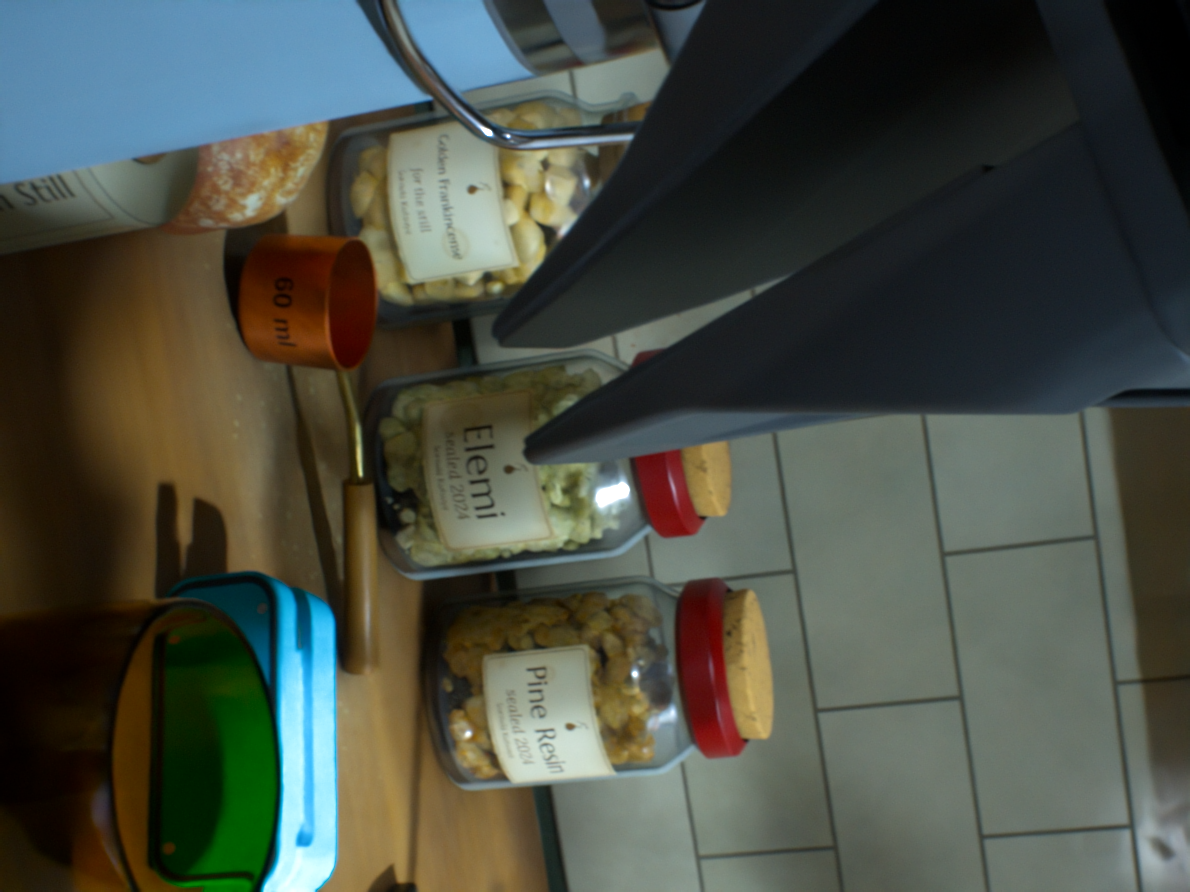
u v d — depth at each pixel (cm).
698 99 15.1
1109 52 11.6
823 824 81.4
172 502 51.2
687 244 16.8
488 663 70.0
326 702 50.4
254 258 56.8
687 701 68.2
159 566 49.9
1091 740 77.7
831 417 17.7
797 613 79.9
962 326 12.7
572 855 84.7
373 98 24.5
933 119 15.8
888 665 79.3
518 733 69.7
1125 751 77.4
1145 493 75.3
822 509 78.8
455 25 22.5
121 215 40.4
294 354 57.3
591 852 84.5
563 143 24.3
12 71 23.4
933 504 77.5
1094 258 11.7
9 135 24.7
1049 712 77.9
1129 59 11.5
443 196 65.4
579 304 17.5
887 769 80.2
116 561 47.5
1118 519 75.7
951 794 79.7
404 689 68.8
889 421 77.4
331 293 60.9
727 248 17.2
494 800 78.6
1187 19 11.8
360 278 60.4
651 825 83.5
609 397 16.4
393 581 69.2
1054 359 12.0
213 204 50.3
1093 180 11.7
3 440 42.8
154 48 22.9
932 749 79.5
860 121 15.3
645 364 16.0
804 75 14.2
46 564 44.0
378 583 67.5
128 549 48.3
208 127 25.0
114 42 22.9
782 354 14.4
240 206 51.0
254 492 57.1
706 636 68.3
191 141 25.7
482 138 24.4
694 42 15.1
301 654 50.0
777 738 81.2
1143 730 77.1
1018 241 12.3
